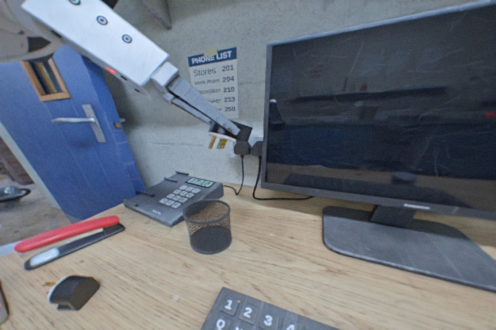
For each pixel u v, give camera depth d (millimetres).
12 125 840
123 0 478
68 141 691
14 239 1252
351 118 254
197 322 199
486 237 322
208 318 192
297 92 266
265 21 377
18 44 200
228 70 452
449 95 205
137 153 775
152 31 487
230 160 589
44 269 277
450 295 221
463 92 199
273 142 319
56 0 118
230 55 434
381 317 199
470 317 197
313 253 296
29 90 629
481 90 193
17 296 235
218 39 430
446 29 184
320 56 235
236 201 489
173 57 498
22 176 2291
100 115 533
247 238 337
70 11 122
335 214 393
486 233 333
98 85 497
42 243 275
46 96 597
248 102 473
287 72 259
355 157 276
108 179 707
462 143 220
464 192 242
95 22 127
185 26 446
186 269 271
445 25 183
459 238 307
